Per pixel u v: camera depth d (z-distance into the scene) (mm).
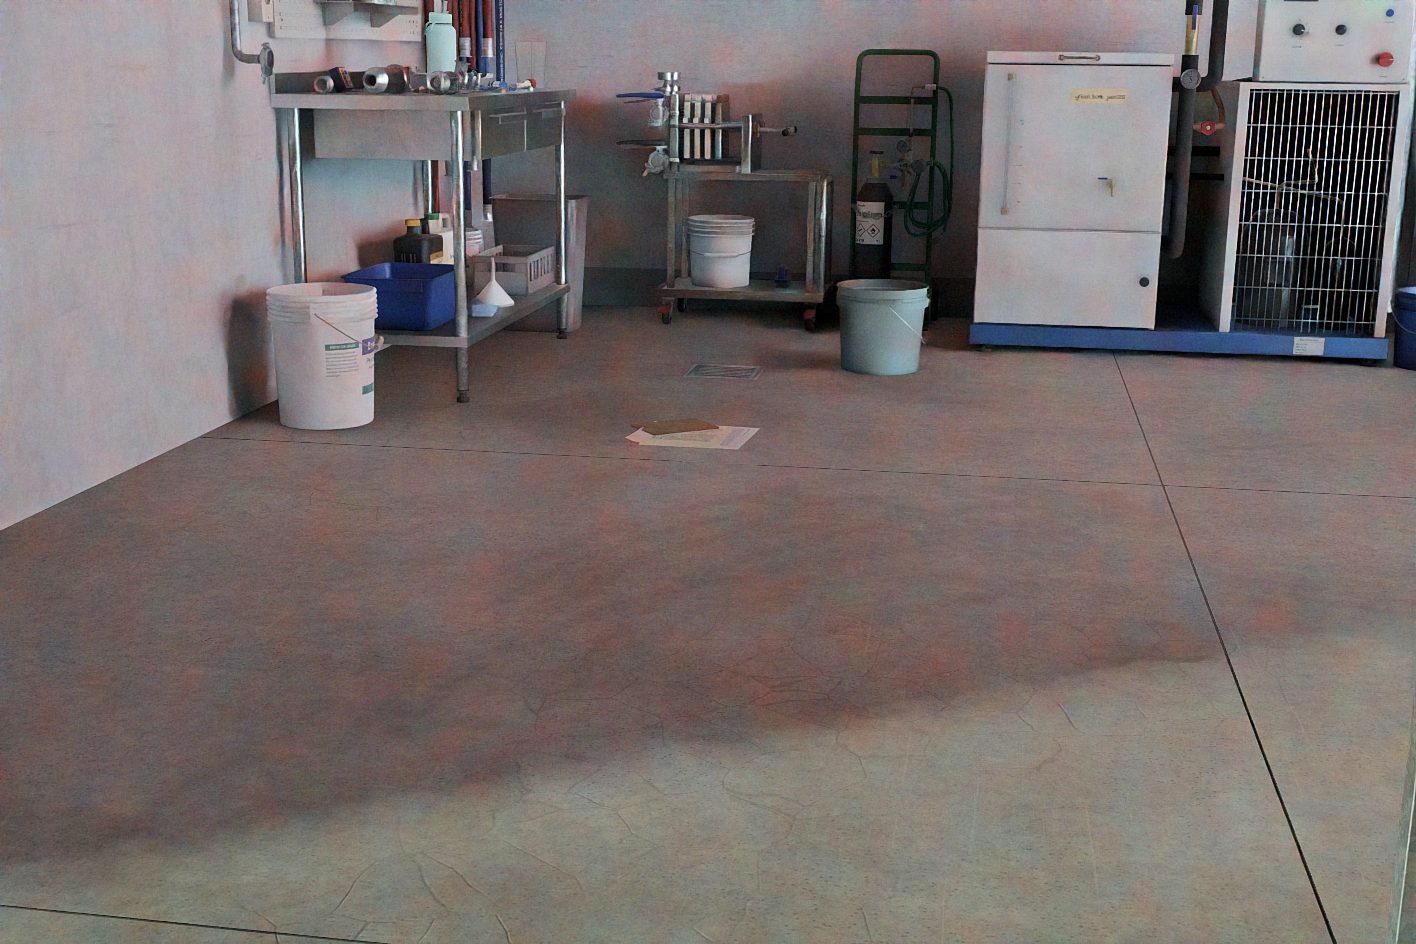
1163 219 6686
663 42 6856
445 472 4290
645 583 3410
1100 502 4067
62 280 3934
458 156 4967
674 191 6561
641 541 3703
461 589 3360
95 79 4033
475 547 3645
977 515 3940
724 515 3918
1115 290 5982
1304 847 2297
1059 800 2435
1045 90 5883
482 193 7127
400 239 5672
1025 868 2230
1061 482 4254
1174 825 2359
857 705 2782
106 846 2264
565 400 5191
